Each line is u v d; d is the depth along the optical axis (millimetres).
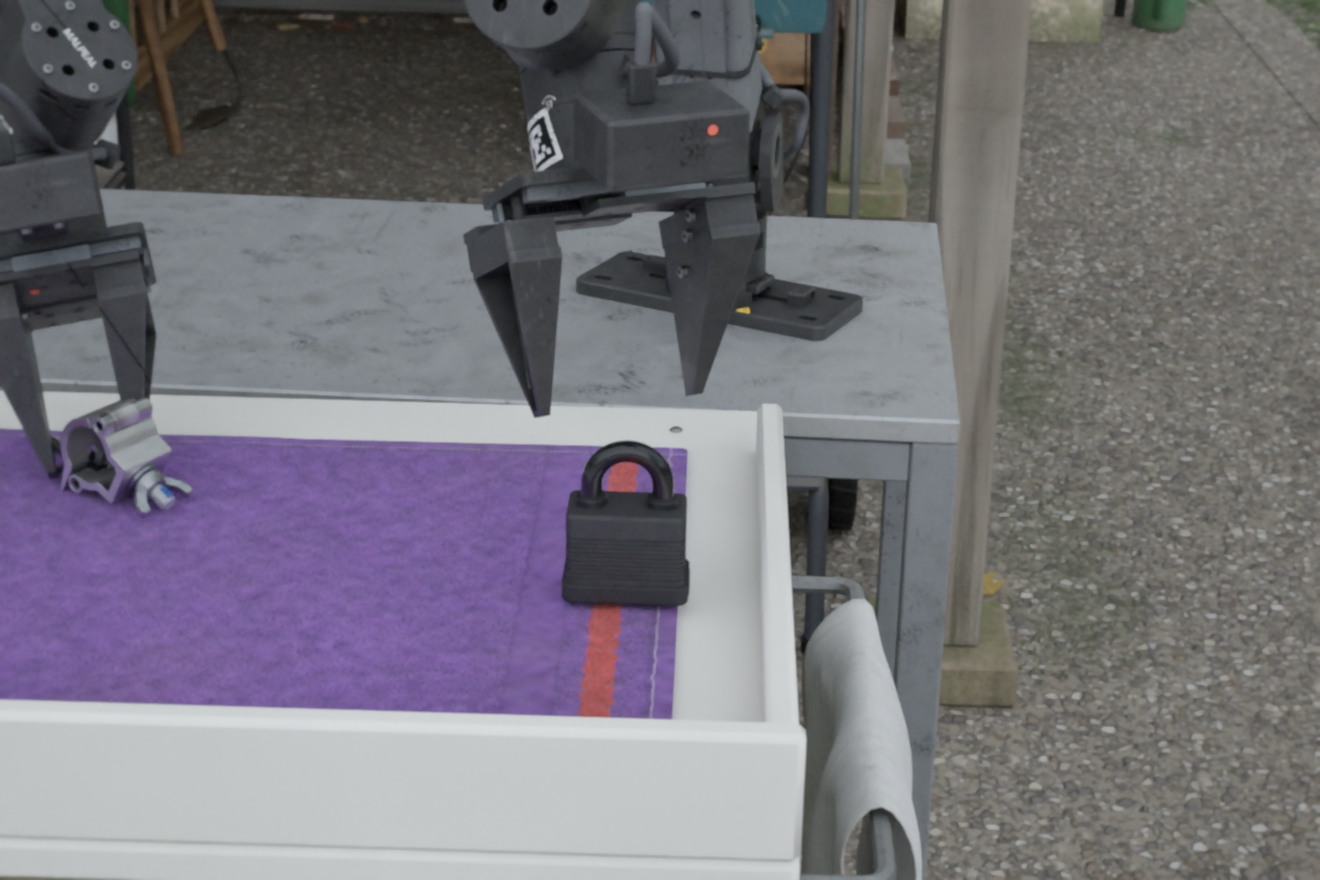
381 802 928
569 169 1057
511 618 1117
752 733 914
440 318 1550
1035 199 4785
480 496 1245
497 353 1493
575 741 915
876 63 4556
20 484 1246
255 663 1070
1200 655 2986
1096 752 2759
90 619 1108
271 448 1298
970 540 2807
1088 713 2843
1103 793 2675
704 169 1009
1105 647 3001
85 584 1141
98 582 1143
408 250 1678
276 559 1170
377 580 1150
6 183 1146
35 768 926
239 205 1767
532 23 1003
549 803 927
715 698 1059
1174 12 6179
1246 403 3781
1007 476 3494
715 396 1433
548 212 1100
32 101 1193
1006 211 2640
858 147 3150
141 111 5267
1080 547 3273
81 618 1108
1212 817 2632
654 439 1332
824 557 2940
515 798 926
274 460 1283
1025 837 2587
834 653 1254
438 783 924
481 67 5695
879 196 4617
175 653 1078
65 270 1215
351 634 1098
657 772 919
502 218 1095
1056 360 3942
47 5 1195
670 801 925
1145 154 5106
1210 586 3168
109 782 928
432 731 915
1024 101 5500
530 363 1083
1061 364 3925
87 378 1440
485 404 1375
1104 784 2693
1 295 1208
